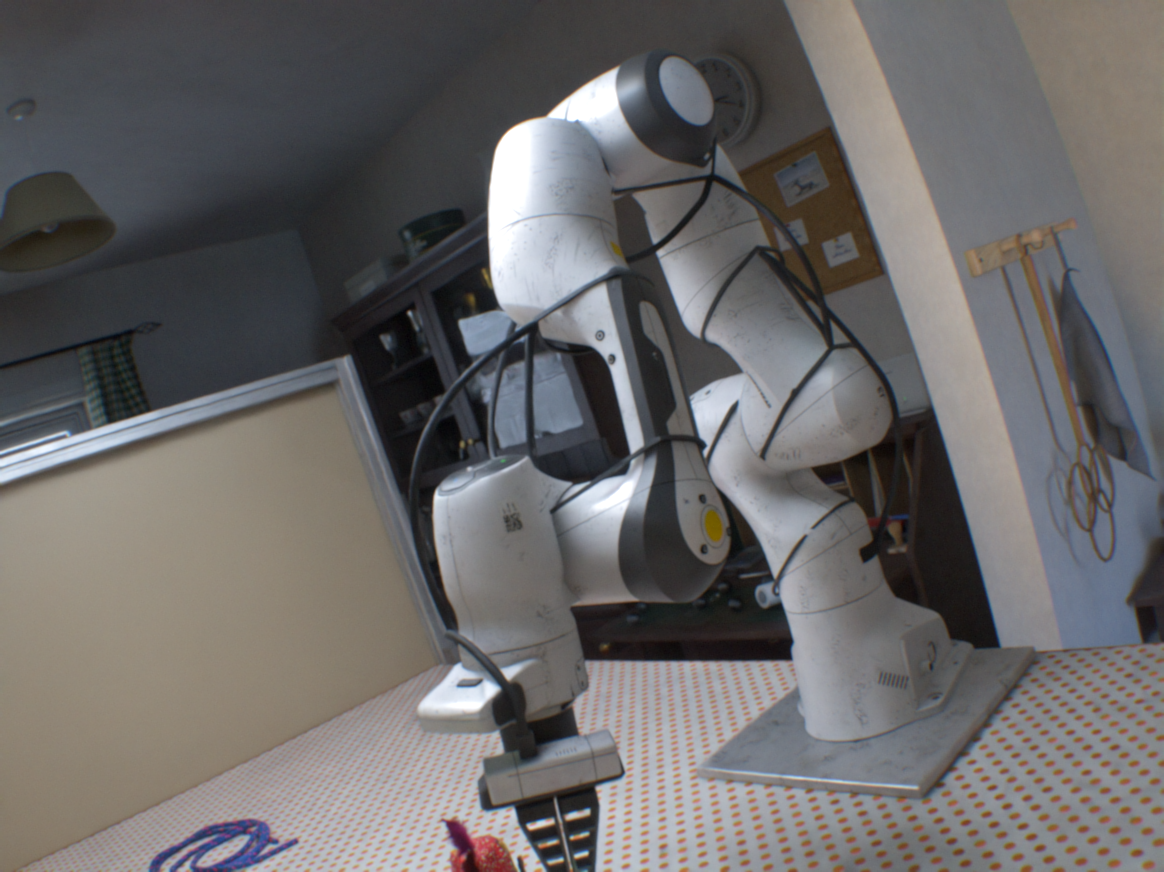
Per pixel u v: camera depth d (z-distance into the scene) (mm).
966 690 891
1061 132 1879
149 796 1486
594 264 713
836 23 1411
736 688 1189
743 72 2423
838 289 2450
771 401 860
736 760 945
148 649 1543
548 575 640
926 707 872
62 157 2691
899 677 877
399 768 1322
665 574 635
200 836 1253
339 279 4480
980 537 1496
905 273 1467
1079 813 622
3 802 1327
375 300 3613
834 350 843
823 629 895
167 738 1530
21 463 1435
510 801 639
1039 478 1460
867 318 2426
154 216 3614
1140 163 1763
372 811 1180
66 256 2442
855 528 890
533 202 733
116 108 2536
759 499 919
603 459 3335
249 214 4113
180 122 2835
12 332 3709
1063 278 1601
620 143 792
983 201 1521
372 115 3473
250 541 1700
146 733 1508
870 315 2417
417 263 3295
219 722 1595
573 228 727
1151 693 739
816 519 892
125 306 4055
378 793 1243
